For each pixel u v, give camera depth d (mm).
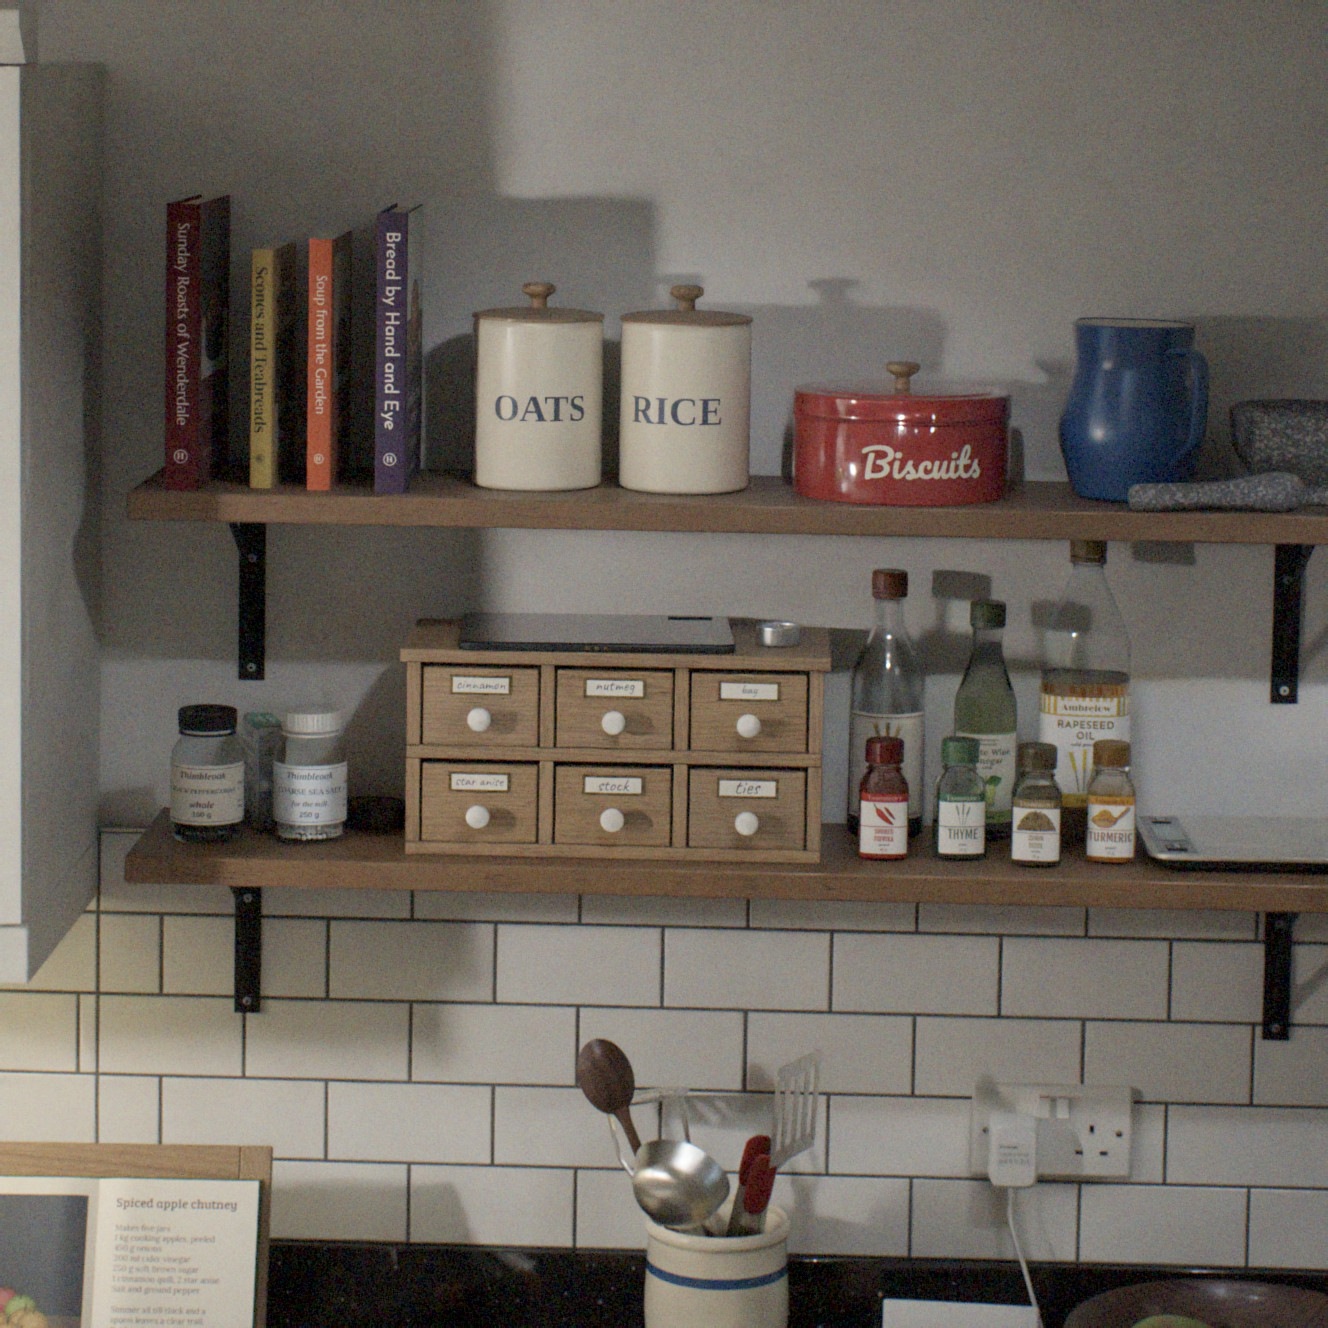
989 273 3384
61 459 3231
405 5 3389
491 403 3259
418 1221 3466
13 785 3090
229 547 3435
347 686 3440
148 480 3296
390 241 3212
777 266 3392
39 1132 3476
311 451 3245
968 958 3424
